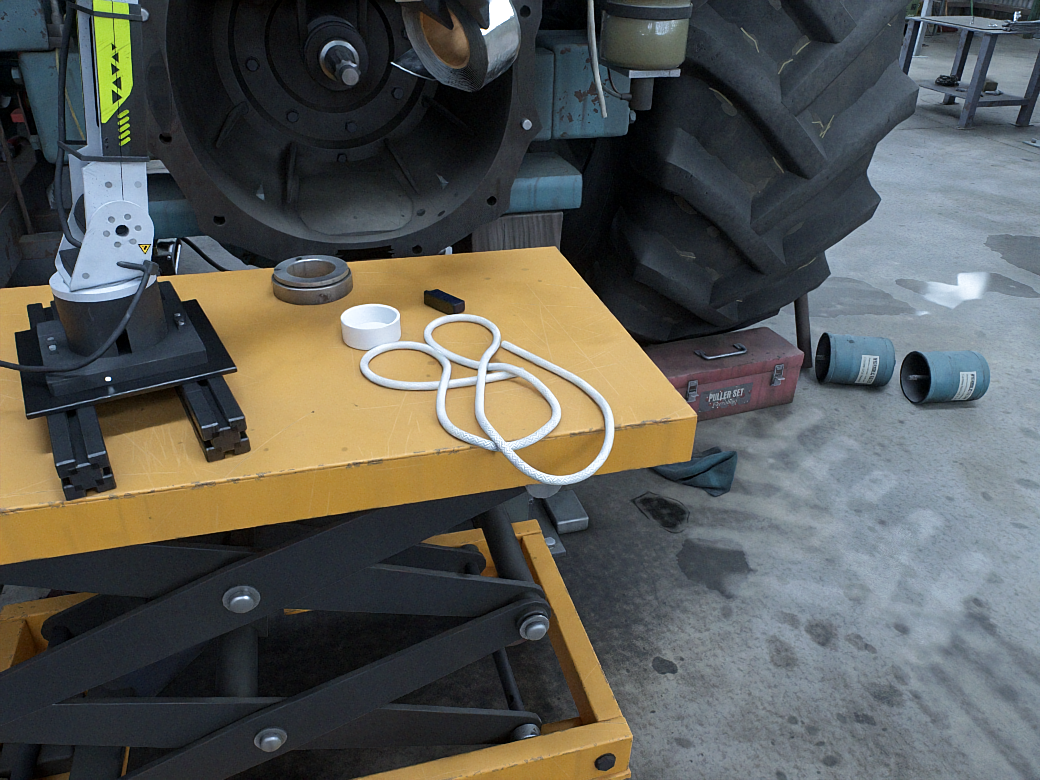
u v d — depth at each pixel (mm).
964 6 10540
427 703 1467
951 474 2113
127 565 857
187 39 1185
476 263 1195
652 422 842
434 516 903
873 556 1835
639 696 1492
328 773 1344
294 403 851
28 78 1100
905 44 5955
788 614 1676
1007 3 10161
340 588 952
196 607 876
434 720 1094
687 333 2366
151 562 863
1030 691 1526
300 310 1043
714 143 1788
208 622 891
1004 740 1433
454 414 842
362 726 1061
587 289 1125
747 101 1705
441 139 1417
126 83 716
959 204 4102
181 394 830
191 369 814
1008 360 2667
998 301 3076
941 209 4024
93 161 778
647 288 2127
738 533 1890
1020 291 3165
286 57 1388
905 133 5407
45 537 718
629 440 846
